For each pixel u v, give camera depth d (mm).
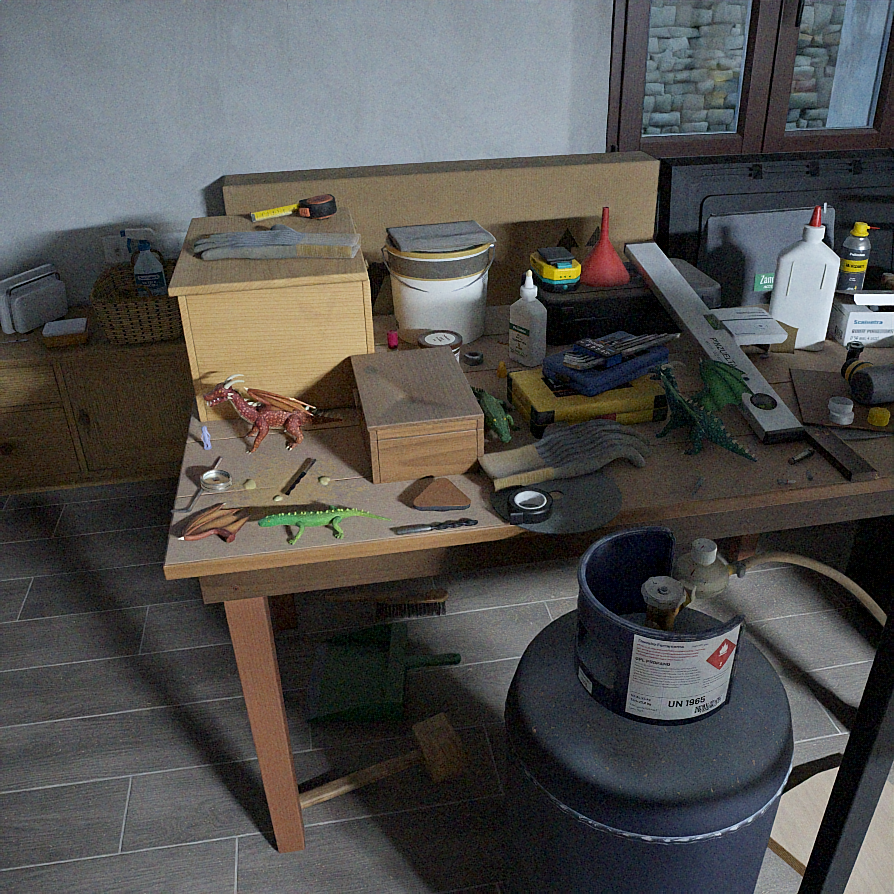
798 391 1422
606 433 1228
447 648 1938
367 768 1616
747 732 962
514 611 2043
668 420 1358
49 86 2342
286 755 1365
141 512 2441
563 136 2669
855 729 996
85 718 1771
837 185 2852
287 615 1979
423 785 1615
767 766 948
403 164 2581
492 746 1693
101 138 2433
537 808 1018
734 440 1232
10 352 2332
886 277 2729
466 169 2502
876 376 1338
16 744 1711
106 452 2490
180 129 2460
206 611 2063
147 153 2476
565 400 1322
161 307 2313
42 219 2509
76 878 1451
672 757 934
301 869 1466
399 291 1602
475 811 1563
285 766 1377
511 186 2536
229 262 1364
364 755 1680
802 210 1750
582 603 970
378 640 1956
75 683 1859
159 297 2295
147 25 2314
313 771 1648
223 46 2378
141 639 1981
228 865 1473
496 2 2443
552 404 1312
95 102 2383
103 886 1438
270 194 2425
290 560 1085
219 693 1829
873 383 1335
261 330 1326
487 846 1499
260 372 1360
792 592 2079
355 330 1354
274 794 1406
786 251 1530
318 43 2415
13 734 1734
